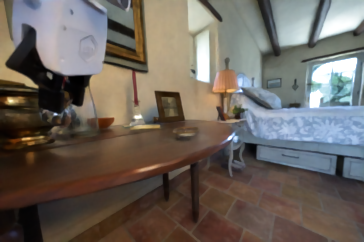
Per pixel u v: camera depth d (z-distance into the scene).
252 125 1.722
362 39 3.117
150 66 0.996
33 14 0.128
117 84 0.815
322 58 3.589
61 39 0.142
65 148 0.278
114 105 0.806
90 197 0.730
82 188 0.142
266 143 1.678
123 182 0.159
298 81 3.977
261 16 2.567
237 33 2.441
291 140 1.426
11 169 0.178
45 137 0.327
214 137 0.333
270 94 1.884
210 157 1.803
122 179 0.158
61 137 0.417
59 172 0.164
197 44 1.950
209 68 1.887
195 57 2.039
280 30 3.063
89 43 0.181
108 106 0.780
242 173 1.483
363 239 0.713
